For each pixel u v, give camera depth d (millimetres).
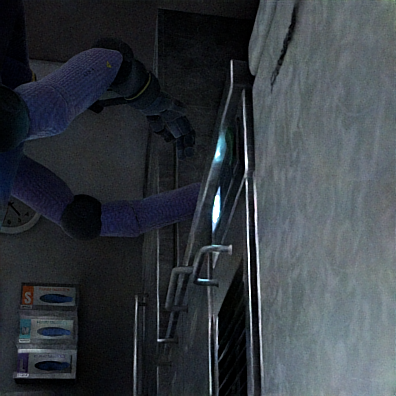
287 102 722
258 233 857
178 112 1295
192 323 1456
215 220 1154
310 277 625
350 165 522
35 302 3539
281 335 730
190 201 1515
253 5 3668
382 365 453
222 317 1155
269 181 800
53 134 1049
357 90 510
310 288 624
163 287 2215
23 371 3439
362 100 499
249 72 946
